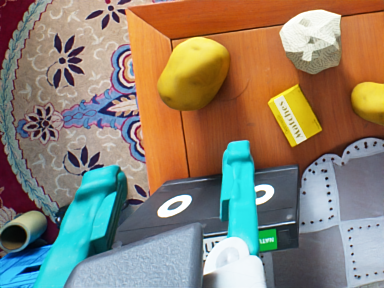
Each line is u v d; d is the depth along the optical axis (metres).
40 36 0.757
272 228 0.204
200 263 0.061
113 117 0.768
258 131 0.310
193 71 0.248
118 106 0.770
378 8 0.326
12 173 0.741
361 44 0.323
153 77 0.301
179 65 0.249
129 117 0.771
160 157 0.300
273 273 0.304
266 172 0.291
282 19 0.315
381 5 0.326
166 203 0.248
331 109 0.318
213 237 0.200
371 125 0.321
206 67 0.253
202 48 0.257
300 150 0.313
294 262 0.309
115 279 0.055
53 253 0.086
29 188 0.744
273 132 0.311
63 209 0.742
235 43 0.311
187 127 0.304
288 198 0.238
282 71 0.314
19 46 0.752
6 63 0.748
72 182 0.753
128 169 0.767
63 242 0.090
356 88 0.298
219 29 0.309
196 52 0.254
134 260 0.059
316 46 0.259
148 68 0.301
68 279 0.055
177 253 0.062
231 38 0.310
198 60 0.250
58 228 0.708
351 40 0.322
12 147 0.743
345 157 0.313
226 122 0.307
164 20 0.304
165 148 0.300
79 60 0.764
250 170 0.137
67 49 0.762
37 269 0.727
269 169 0.299
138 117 0.773
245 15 0.312
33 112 0.750
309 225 0.308
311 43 0.261
